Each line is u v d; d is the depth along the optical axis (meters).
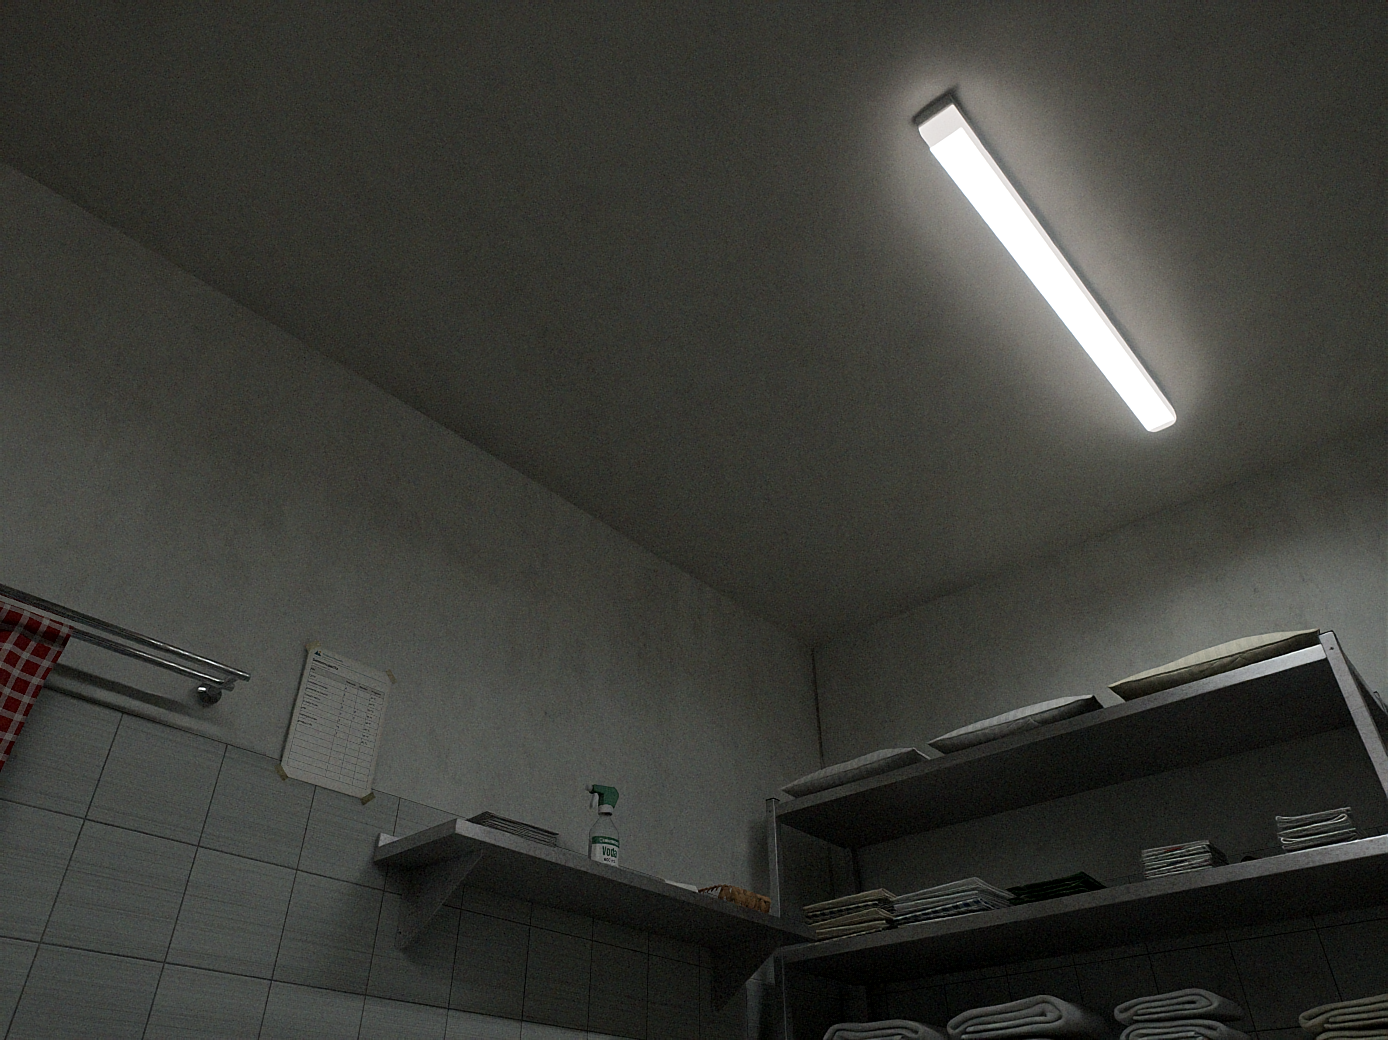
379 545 2.401
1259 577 2.779
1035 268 2.192
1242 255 2.258
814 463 2.873
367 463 2.474
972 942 2.541
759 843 3.072
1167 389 2.621
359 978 1.930
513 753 2.462
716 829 2.941
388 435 2.566
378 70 1.891
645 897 2.275
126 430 2.021
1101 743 2.540
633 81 1.910
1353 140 2.018
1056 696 3.034
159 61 1.875
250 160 2.050
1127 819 2.733
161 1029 1.641
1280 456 2.852
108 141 2.013
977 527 3.140
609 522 3.113
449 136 2.006
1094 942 2.544
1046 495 3.002
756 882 2.985
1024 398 2.648
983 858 2.965
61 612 1.657
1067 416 2.708
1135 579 3.028
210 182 2.093
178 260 2.262
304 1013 1.825
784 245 2.232
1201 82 1.914
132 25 1.819
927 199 2.132
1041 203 2.141
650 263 2.273
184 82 1.910
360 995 1.918
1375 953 2.234
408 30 1.827
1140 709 2.382
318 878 1.947
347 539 2.335
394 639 2.324
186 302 2.255
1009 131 2.000
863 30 1.829
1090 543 3.186
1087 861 2.756
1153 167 2.069
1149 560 3.024
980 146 1.969
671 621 3.181
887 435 2.772
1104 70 1.894
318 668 2.129
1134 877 2.648
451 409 2.679
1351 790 2.408
